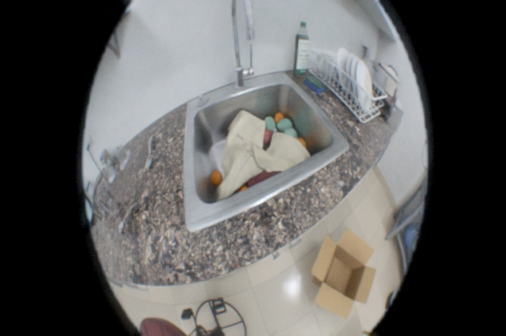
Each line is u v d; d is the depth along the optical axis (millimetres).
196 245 234
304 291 753
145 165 358
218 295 775
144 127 492
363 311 451
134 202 279
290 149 477
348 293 589
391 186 916
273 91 575
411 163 535
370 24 471
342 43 611
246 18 237
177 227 252
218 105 514
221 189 423
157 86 425
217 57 488
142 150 403
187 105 518
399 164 754
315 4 413
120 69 244
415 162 459
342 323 486
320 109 442
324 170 310
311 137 497
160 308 596
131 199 284
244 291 799
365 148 339
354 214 1011
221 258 222
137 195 293
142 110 438
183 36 360
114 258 156
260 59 570
